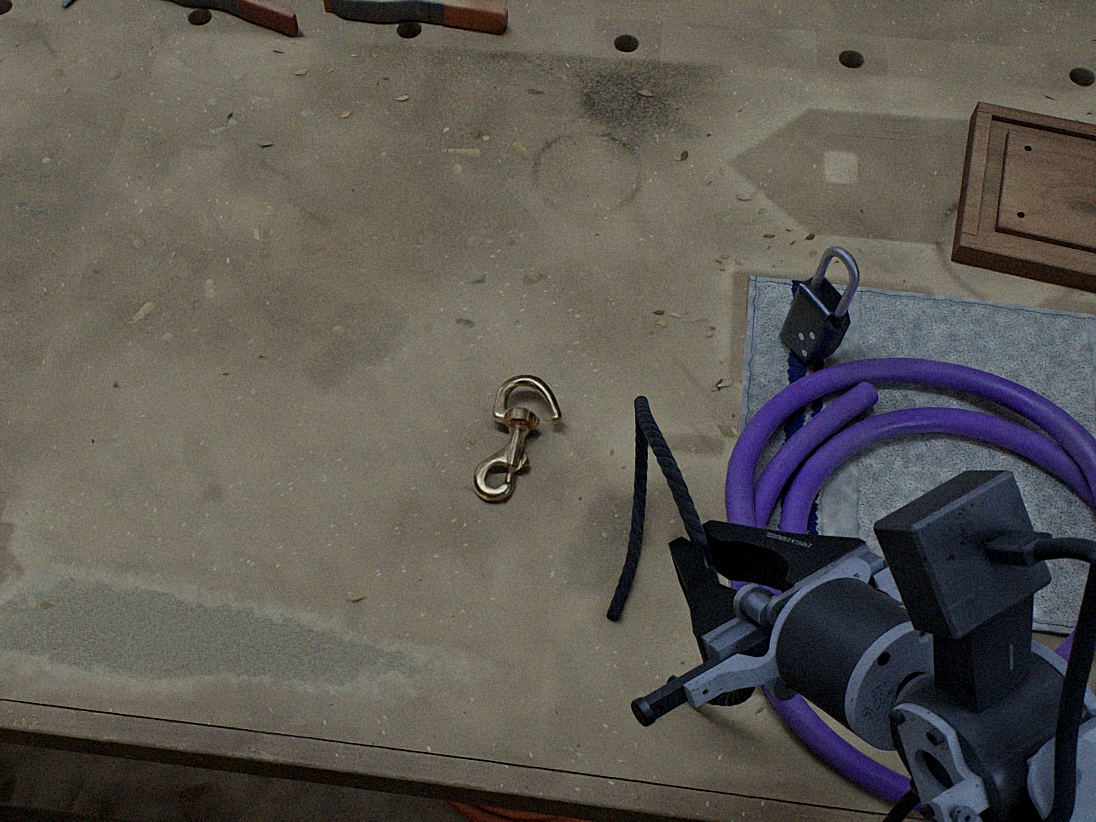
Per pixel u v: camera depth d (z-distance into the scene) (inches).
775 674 19.10
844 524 29.32
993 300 32.34
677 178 34.87
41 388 32.63
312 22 38.65
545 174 35.21
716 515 29.81
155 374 32.65
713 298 32.84
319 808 54.27
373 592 29.33
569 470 30.62
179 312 33.58
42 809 55.16
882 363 30.56
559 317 32.84
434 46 37.86
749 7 37.96
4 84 38.09
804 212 34.05
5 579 30.01
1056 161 33.49
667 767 26.97
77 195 35.76
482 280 33.56
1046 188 33.06
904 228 33.61
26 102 37.67
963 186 33.80
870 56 36.73
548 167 35.32
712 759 27.00
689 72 36.77
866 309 32.20
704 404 31.31
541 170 35.29
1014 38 36.81
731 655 19.41
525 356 32.31
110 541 30.36
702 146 35.38
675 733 27.32
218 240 34.70
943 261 33.01
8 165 36.46
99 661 28.81
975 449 30.08
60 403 32.37
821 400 30.93
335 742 27.68
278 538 30.15
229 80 37.64
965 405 30.68
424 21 38.28
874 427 29.67
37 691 28.60
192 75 37.82
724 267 33.30
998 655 14.78
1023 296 32.35
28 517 30.79
